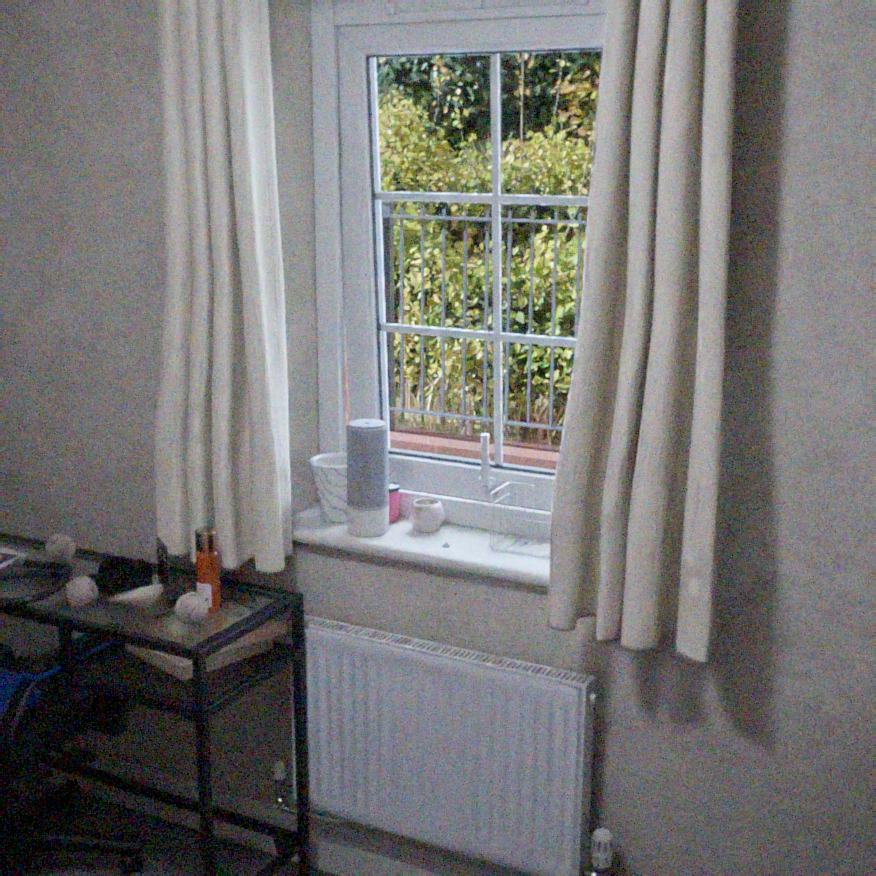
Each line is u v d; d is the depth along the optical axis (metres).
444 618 2.607
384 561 2.649
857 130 2.019
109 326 2.875
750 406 2.201
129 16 2.659
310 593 2.763
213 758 3.015
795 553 2.219
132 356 2.861
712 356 2.054
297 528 2.715
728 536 2.272
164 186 2.521
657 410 2.109
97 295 2.872
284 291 2.677
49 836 2.825
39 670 2.481
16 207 2.933
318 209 2.737
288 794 2.924
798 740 2.293
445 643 2.620
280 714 2.882
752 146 2.103
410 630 2.655
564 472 2.213
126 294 2.830
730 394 2.213
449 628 2.607
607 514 2.172
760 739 2.328
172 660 2.510
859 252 2.058
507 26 2.462
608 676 2.452
